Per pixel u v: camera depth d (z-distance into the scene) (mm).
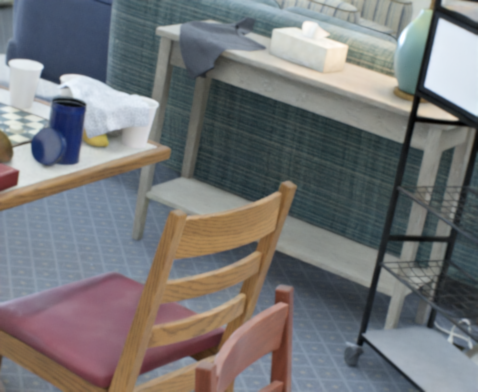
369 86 4056
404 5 6840
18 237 4406
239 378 3721
